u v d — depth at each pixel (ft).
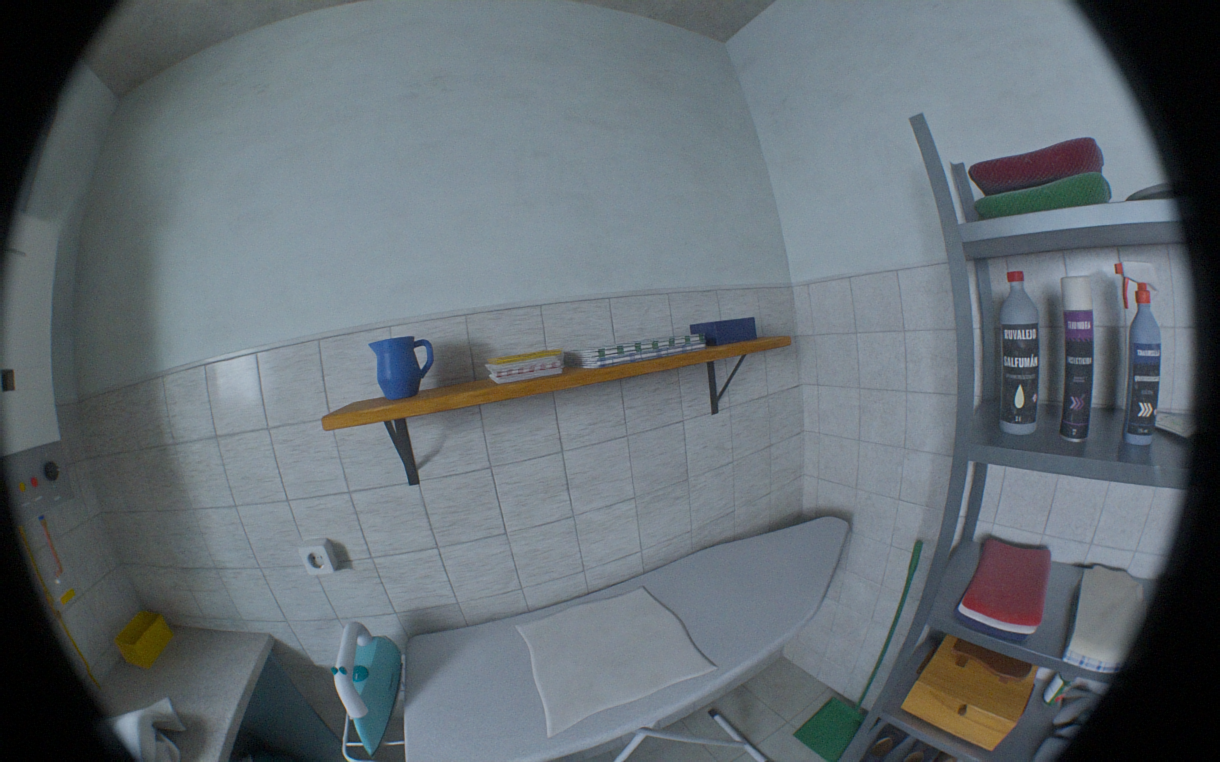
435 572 2.210
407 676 1.576
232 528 1.602
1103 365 0.687
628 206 2.734
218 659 1.091
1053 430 0.882
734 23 2.801
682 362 2.118
